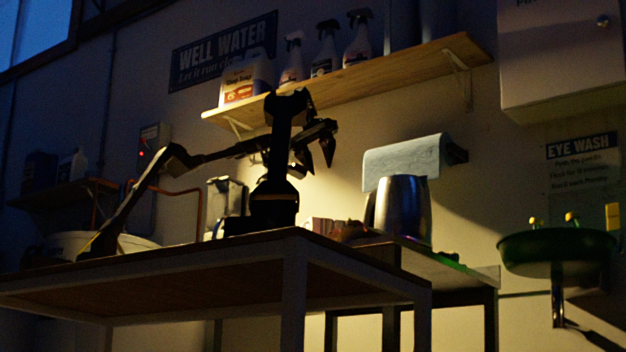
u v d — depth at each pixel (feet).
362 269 4.536
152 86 11.812
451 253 6.916
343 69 8.535
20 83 14.530
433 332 7.915
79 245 9.370
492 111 7.968
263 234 4.208
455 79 8.336
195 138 10.916
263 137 7.215
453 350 7.729
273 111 5.674
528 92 7.206
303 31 9.967
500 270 7.289
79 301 6.394
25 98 14.284
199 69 11.149
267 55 10.294
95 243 6.274
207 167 10.632
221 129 10.603
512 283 7.449
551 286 6.400
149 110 11.737
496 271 7.292
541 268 6.350
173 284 5.500
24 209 12.921
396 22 8.365
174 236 10.768
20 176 13.820
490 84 8.044
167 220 10.932
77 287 5.800
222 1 11.147
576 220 6.406
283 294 4.040
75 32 13.486
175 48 11.635
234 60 10.090
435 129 8.380
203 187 10.604
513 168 7.677
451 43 7.747
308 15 9.967
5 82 14.835
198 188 10.346
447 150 7.872
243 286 5.441
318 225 7.293
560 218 7.272
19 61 15.690
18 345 10.087
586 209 7.122
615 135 7.059
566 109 7.248
